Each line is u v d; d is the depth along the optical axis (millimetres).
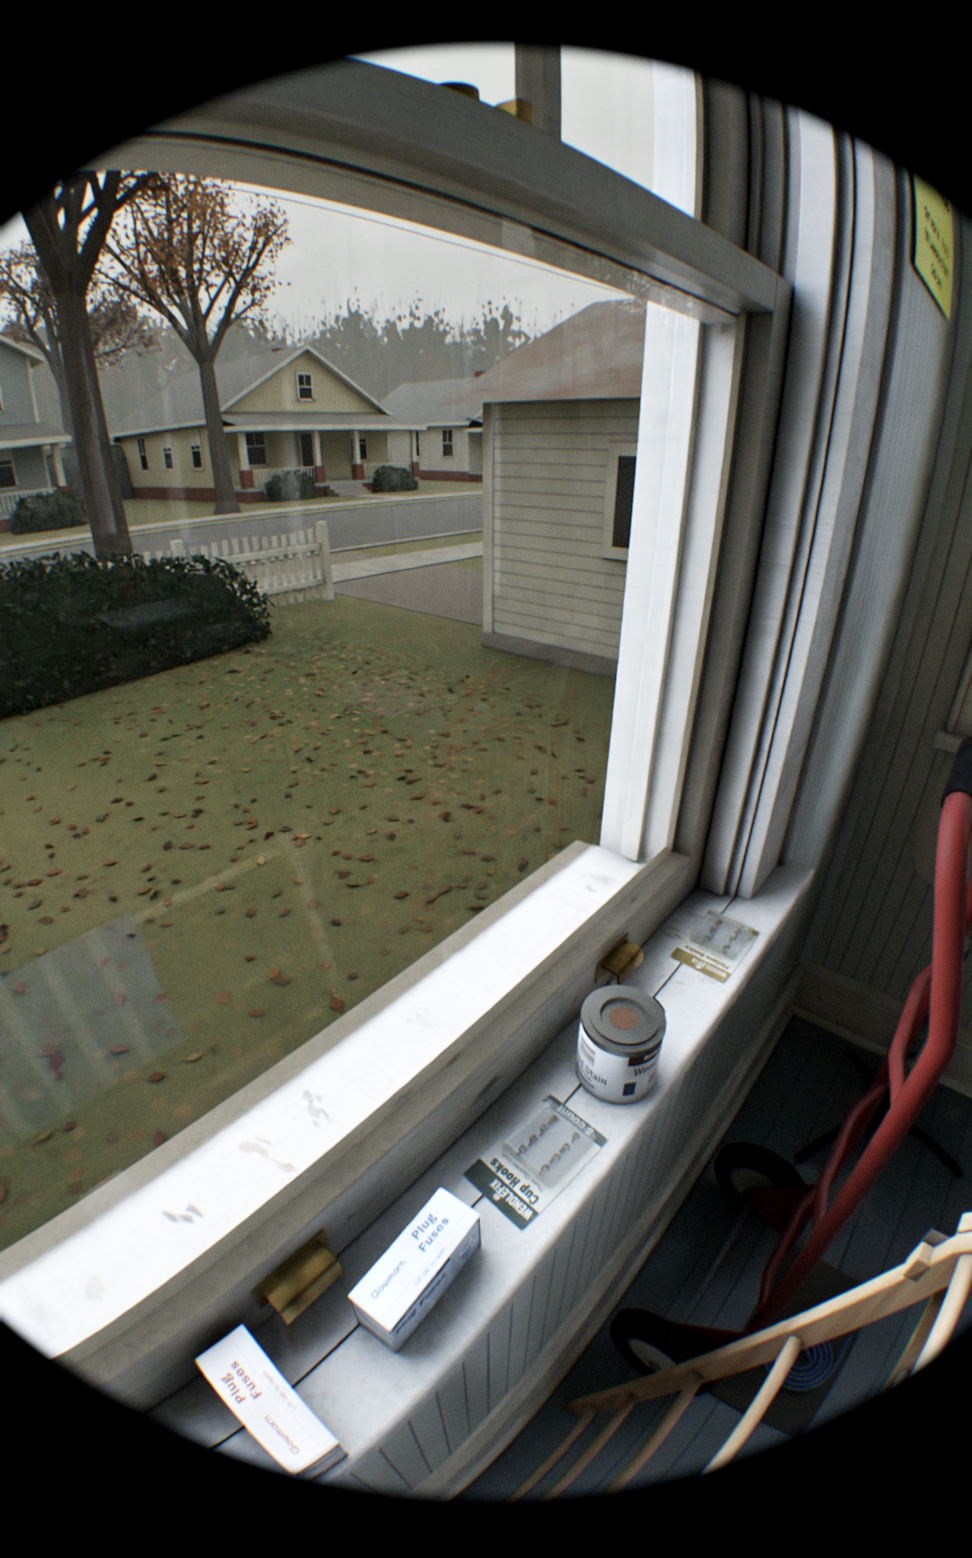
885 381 586
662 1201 1156
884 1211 1247
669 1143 1075
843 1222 655
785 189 488
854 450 572
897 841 1445
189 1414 323
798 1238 1160
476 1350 632
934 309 810
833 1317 458
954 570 1180
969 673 1204
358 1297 370
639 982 678
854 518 642
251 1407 305
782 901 797
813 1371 964
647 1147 929
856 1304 437
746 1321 1076
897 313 553
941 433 1084
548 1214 463
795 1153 1390
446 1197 432
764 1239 1219
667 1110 946
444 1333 387
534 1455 883
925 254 675
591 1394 890
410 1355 374
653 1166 1035
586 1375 1008
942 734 1268
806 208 477
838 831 1481
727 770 738
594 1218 826
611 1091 541
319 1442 290
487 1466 865
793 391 550
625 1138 520
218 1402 335
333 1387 353
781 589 626
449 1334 386
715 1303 1112
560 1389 988
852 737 1197
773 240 515
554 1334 937
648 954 716
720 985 673
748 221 521
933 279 737
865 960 1600
